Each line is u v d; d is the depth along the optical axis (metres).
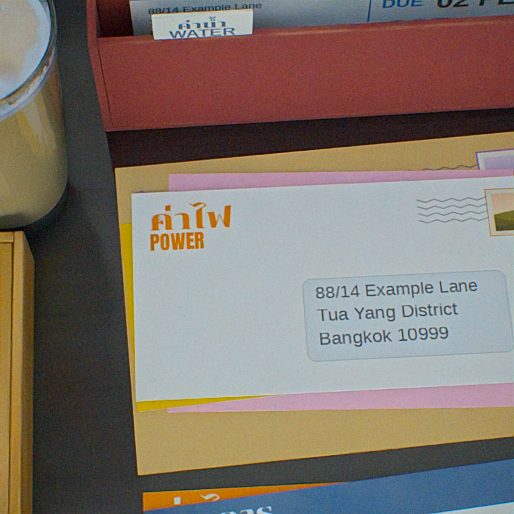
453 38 0.636
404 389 0.641
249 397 0.638
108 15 0.643
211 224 0.671
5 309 0.622
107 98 0.665
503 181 0.682
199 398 0.637
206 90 0.664
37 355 0.649
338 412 0.638
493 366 0.644
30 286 0.649
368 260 0.664
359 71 0.658
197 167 0.688
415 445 0.632
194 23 0.610
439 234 0.670
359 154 0.692
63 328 0.655
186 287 0.658
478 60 0.657
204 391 0.637
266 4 0.639
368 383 0.640
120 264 0.668
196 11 0.640
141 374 0.640
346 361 0.644
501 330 0.651
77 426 0.636
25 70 0.552
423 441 0.633
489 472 0.625
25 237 0.640
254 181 0.683
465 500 0.619
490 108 0.704
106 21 0.648
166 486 0.625
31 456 0.626
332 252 0.666
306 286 0.659
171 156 0.692
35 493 0.623
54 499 0.622
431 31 0.629
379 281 0.660
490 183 0.681
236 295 0.656
